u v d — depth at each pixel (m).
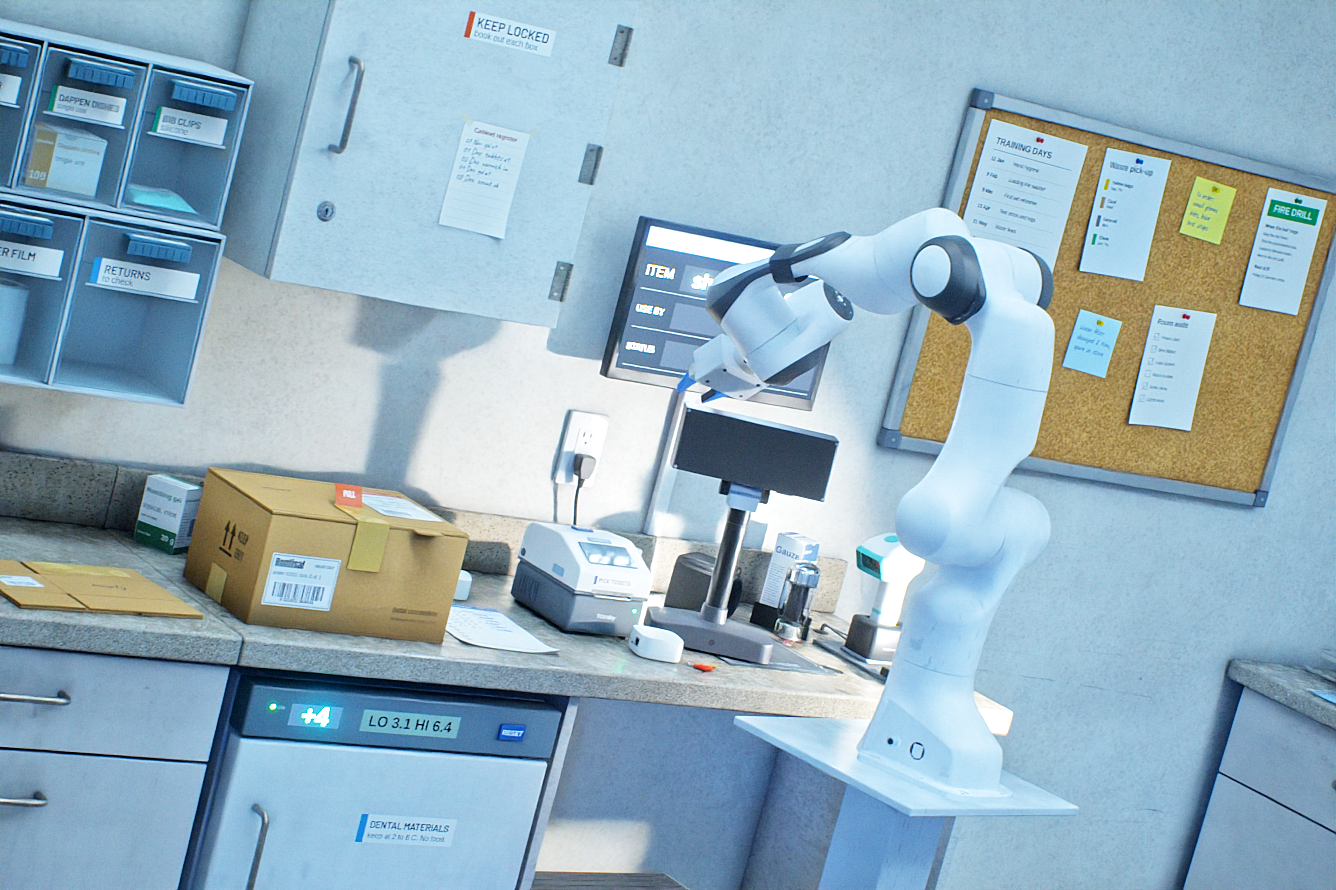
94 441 4.161
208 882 3.880
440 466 4.473
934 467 3.907
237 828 3.880
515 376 4.500
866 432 4.890
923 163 4.800
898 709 3.933
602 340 4.566
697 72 4.524
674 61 4.496
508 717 4.061
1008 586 3.950
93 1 3.983
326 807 3.944
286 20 4.006
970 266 3.882
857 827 3.991
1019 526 3.931
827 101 4.666
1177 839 5.552
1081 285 5.032
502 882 4.132
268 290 4.240
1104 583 5.271
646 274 4.488
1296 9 5.140
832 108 4.675
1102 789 5.410
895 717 3.936
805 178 4.685
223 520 3.948
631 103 4.476
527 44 4.068
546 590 4.327
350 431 4.375
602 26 4.123
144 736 3.775
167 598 3.859
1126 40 4.956
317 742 3.921
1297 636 5.574
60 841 3.753
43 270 3.848
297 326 4.281
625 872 4.875
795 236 4.705
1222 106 5.110
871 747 3.958
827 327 4.245
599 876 4.721
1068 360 5.059
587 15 4.106
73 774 3.736
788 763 4.947
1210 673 5.477
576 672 4.089
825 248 4.101
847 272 4.078
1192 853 5.585
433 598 4.004
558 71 4.106
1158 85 5.020
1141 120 5.021
